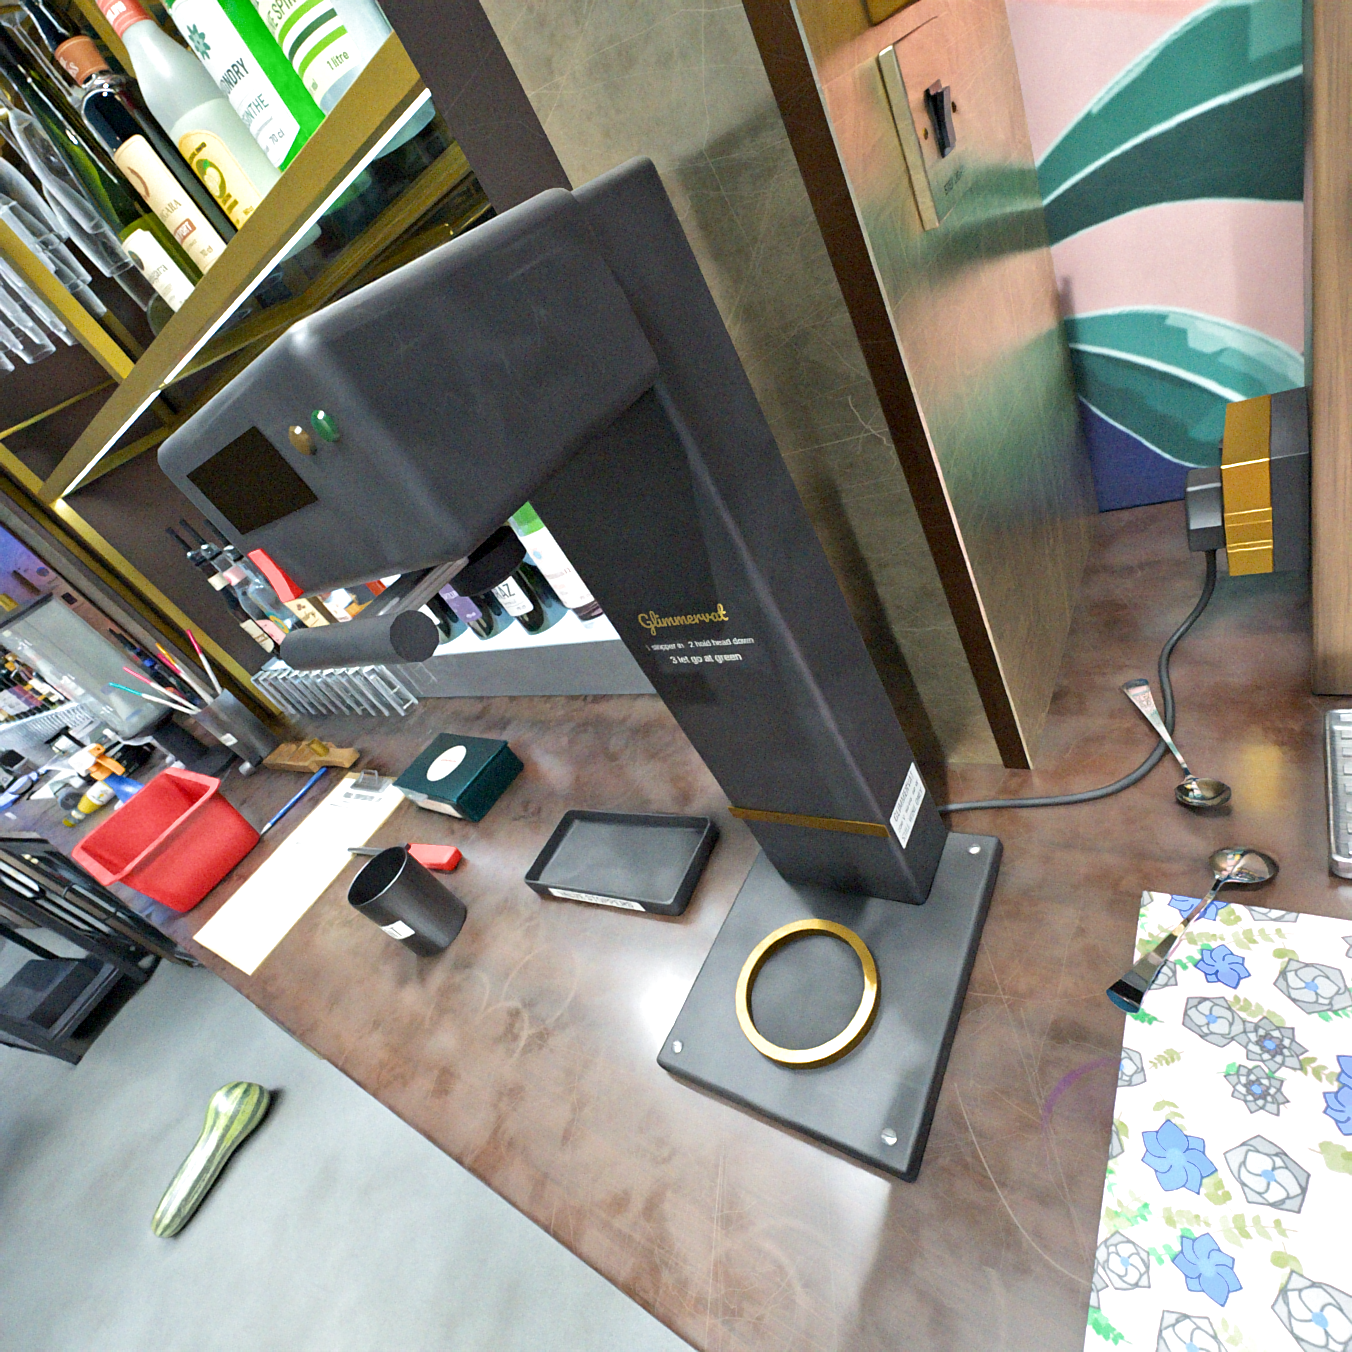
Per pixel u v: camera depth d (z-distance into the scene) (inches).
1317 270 13.30
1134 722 21.29
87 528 55.22
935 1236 14.52
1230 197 21.21
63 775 89.41
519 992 25.10
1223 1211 12.79
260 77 23.67
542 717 39.88
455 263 8.23
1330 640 17.91
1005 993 17.35
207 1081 96.42
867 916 20.01
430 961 28.71
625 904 25.23
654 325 11.35
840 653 15.87
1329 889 15.74
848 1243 15.13
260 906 38.87
